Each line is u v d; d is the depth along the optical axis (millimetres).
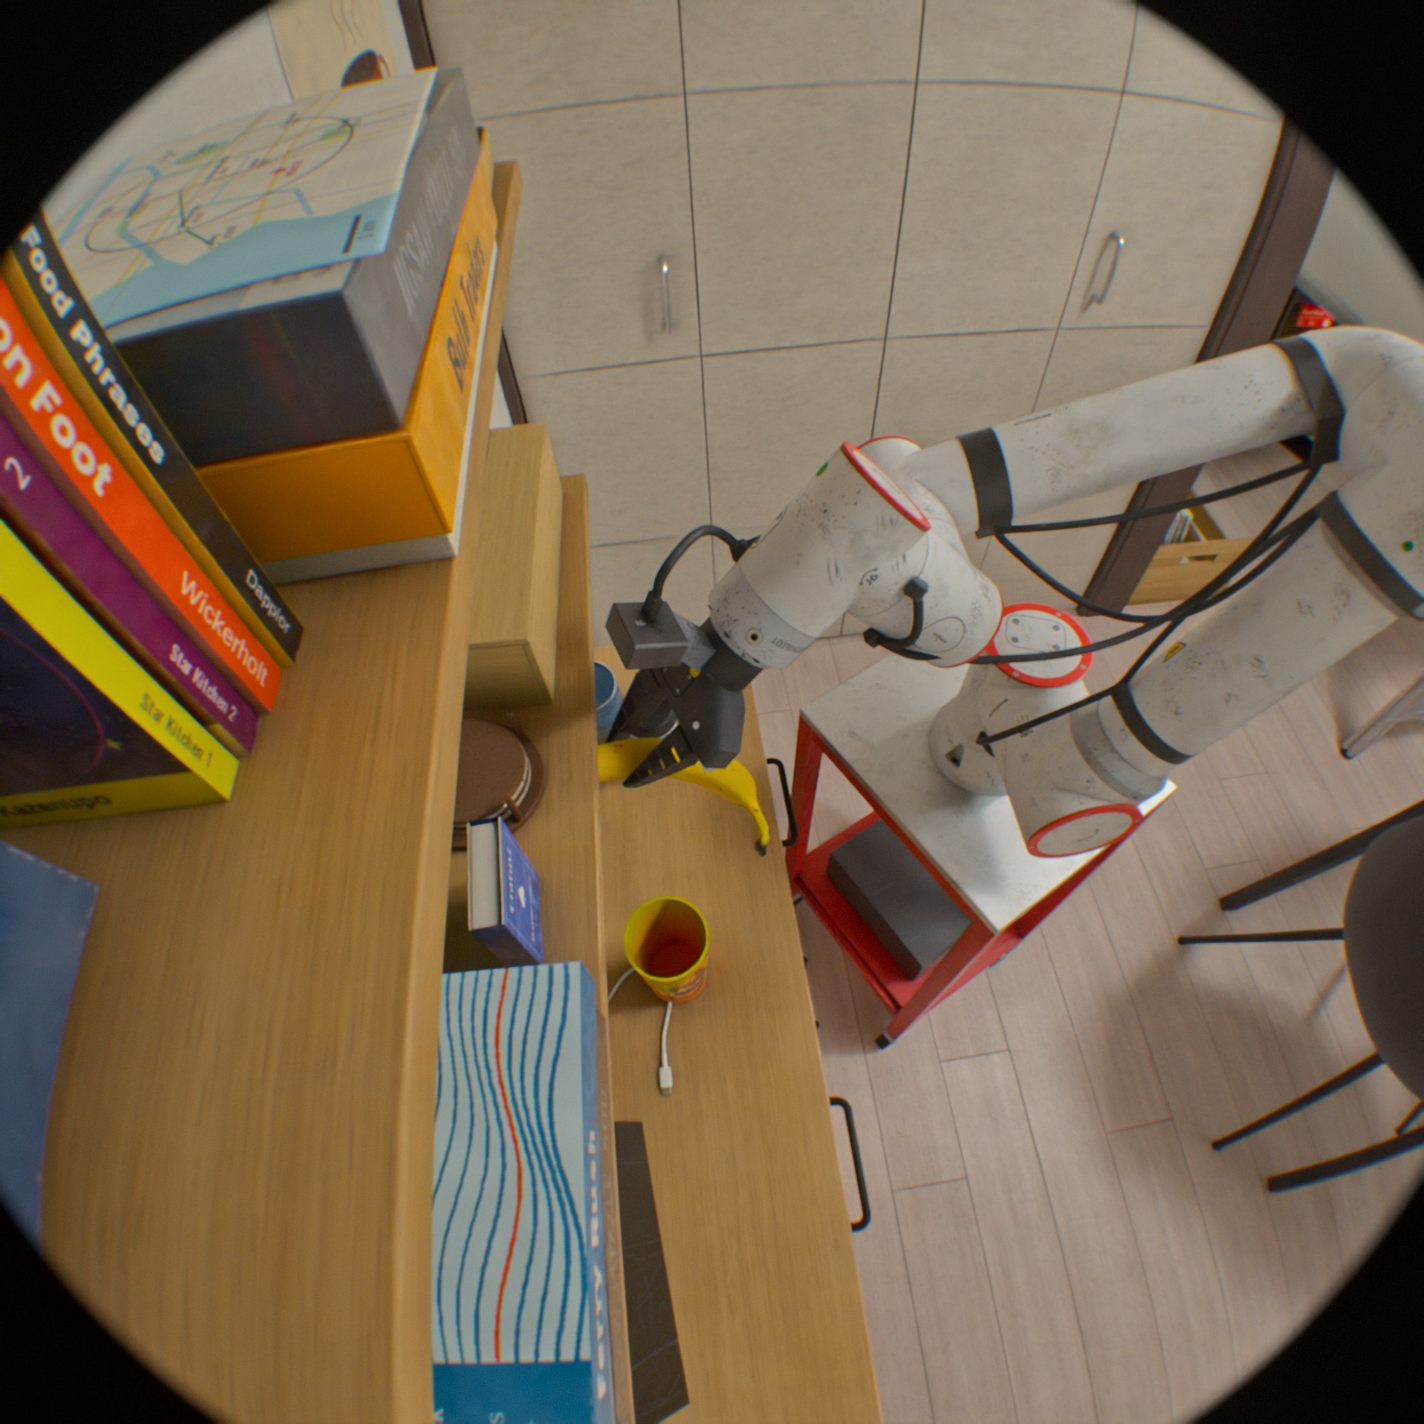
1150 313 1318
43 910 169
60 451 143
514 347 1270
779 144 1038
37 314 130
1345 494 474
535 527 578
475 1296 290
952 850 876
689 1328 613
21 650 146
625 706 607
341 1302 139
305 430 208
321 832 201
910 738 965
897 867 1350
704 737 529
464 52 883
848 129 1026
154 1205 149
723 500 1614
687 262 1181
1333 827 1663
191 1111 161
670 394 1386
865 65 951
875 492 433
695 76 948
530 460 625
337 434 211
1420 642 1956
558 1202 310
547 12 855
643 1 858
